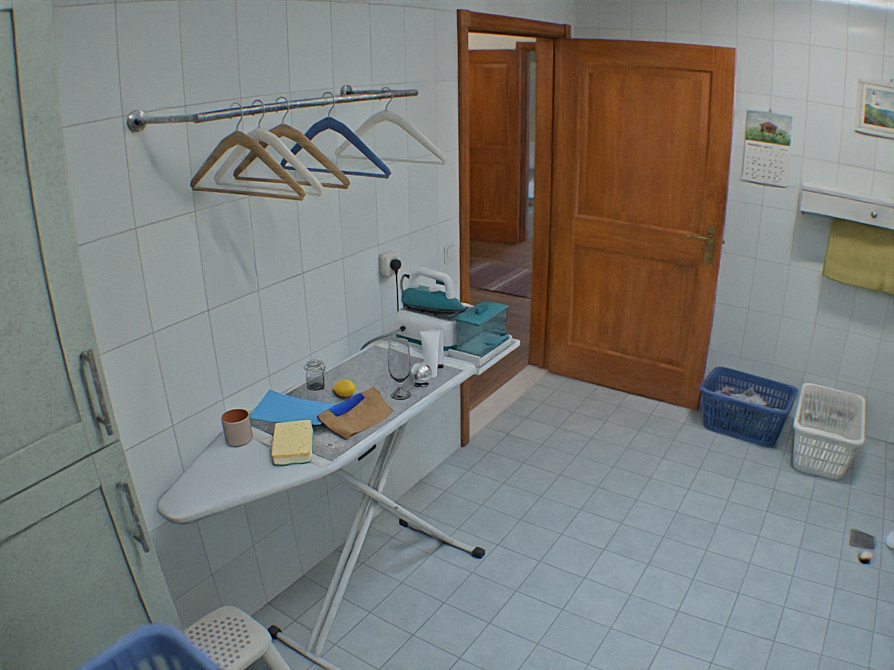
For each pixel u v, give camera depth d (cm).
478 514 289.1
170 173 166.8
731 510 283.1
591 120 344.1
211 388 196.0
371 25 217.4
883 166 281.9
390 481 292.2
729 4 297.5
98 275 155.1
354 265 240.9
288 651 215.2
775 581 237.7
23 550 101.3
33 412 100.2
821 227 312.8
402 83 239.4
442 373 216.1
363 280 247.1
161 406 181.0
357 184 232.1
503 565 258.2
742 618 221.6
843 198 287.4
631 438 344.0
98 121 144.2
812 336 334.9
